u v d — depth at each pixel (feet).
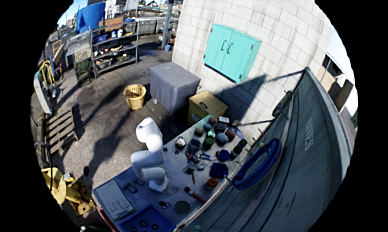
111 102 8.245
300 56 3.569
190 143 3.852
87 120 6.611
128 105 8.430
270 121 5.902
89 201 3.370
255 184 1.297
